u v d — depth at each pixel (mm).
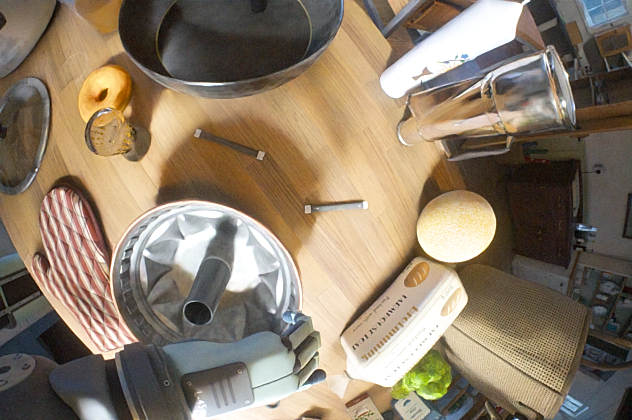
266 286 305
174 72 249
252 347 112
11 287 219
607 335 120
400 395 373
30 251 189
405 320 285
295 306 244
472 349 293
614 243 858
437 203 318
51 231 191
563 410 1875
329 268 347
